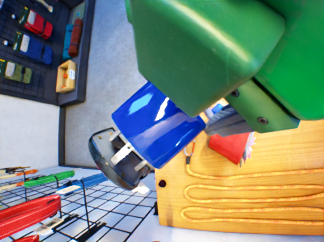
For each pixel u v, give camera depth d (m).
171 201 0.406
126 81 1.521
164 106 0.115
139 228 0.403
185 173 0.404
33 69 1.458
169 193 0.412
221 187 0.355
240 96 0.052
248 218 0.324
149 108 0.116
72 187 0.297
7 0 1.191
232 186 0.352
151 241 0.340
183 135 0.117
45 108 1.597
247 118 0.058
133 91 1.468
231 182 0.355
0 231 0.148
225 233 0.341
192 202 0.384
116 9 1.797
